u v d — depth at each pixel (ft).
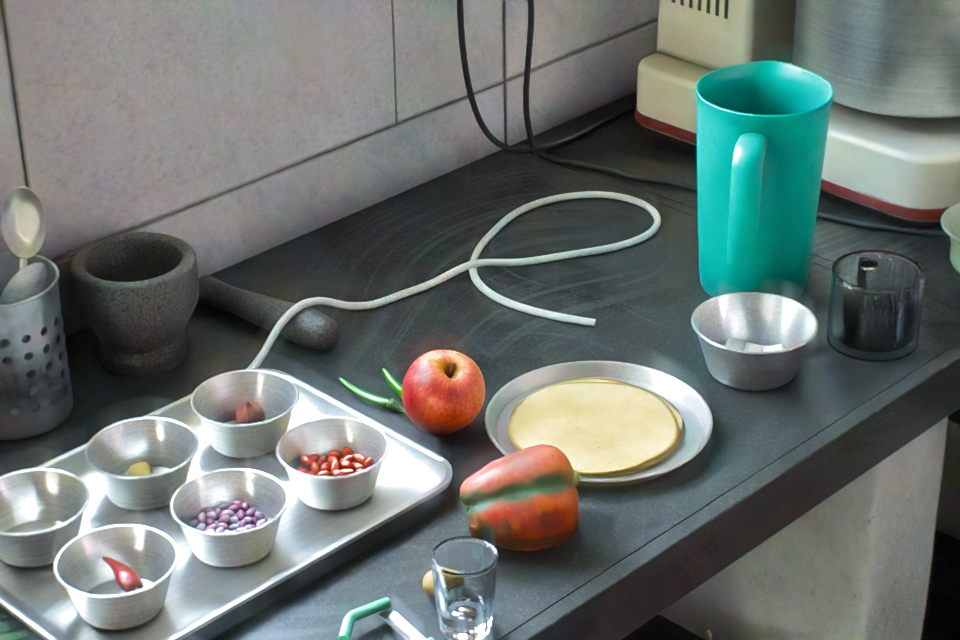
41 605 4.822
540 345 5.920
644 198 6.797
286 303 5.948
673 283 6.253
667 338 5.946
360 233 6.593
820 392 5.661
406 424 5.542
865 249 6.439
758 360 5.570
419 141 6.831
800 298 6.154
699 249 6.167
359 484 5.103
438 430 5.417
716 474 5.300
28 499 5.102
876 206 6.562
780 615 6.470
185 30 5.931
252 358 5.877
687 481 5.272
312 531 5.078
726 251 6.027
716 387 5.694
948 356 5.828
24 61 5.555
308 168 6.493
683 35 7.086
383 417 5.576
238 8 6.050
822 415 5.553
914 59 6.381
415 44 6.656
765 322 5.854
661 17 7.134
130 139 5.921
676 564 5.065
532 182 6.923
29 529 5.081
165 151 6.033
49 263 5.511
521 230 6.596
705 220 6.053
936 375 5.756
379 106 6.634
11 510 5.085
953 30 6.324
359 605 4.820
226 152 6.213
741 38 6.905
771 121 5.753
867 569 6.116
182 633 4.639
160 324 5.679
